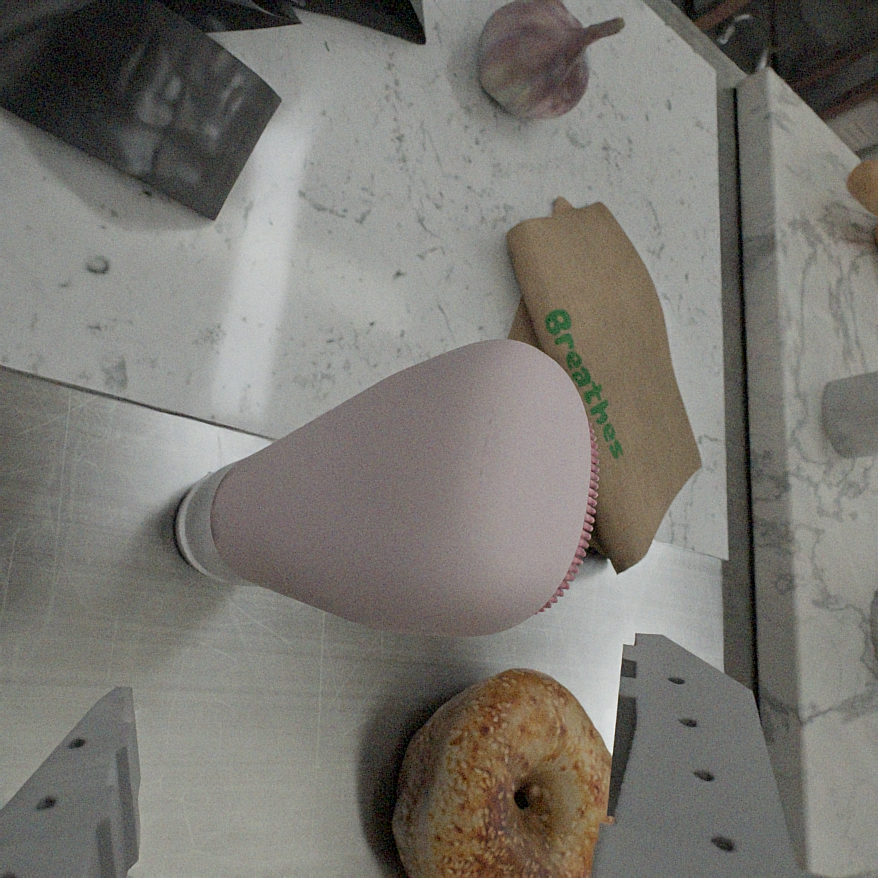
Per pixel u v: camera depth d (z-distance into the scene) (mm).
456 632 126
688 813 71
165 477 223
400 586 125
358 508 136
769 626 404
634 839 55
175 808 208
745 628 406
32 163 213
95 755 81
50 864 66
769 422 435
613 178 401
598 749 272
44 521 200
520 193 349
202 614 223
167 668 213
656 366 374
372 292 283
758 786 75
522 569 119
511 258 337
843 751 398
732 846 67
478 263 323
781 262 459
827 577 422
